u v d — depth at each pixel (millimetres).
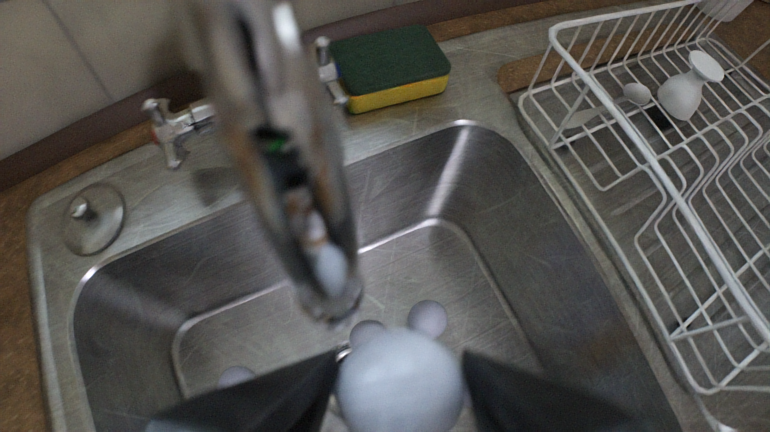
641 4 465
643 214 325
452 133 362
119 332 329
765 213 328
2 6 216
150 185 317
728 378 245
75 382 243
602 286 298
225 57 62
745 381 258
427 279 467
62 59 270
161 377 373
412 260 477
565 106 375
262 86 65
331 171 80
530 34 411
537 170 334
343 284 110
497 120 354
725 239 316
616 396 311
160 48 317
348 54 340
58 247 289
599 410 69
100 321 303
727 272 197
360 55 340
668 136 367
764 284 282
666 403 253
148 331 377
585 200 312
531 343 431
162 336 402
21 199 310
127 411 284
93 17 257
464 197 448
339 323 144
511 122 354
